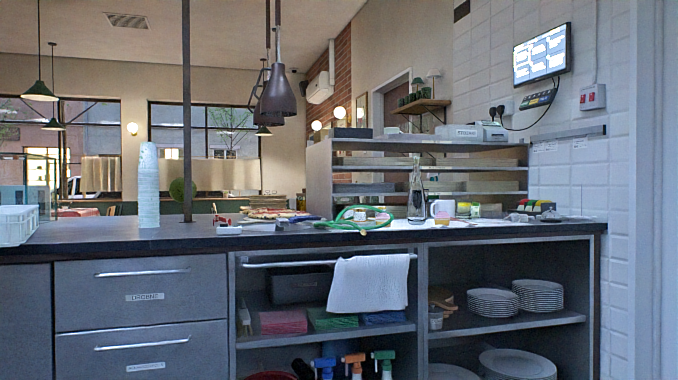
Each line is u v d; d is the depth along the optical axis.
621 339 1.750
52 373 1.268
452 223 1.750
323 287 1.936
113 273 1.270
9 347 1.234
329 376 1.596
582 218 1.800
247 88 7.157
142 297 1.330
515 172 2.324
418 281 1.593
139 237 1.364
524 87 2.274
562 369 1.966
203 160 7.078
